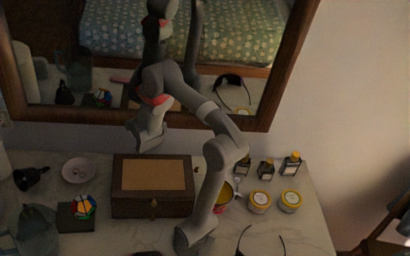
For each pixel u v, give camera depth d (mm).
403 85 1162
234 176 1284
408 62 1096
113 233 1082
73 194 1152
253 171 1310
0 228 1048
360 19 979
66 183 1176
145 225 1113
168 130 1248
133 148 1304
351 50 1051
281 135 1301
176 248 1065
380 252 1622
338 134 1316
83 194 1157
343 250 2034
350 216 1759
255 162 1340
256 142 1321
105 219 1109
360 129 1303
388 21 989
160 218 1136
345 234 1894
